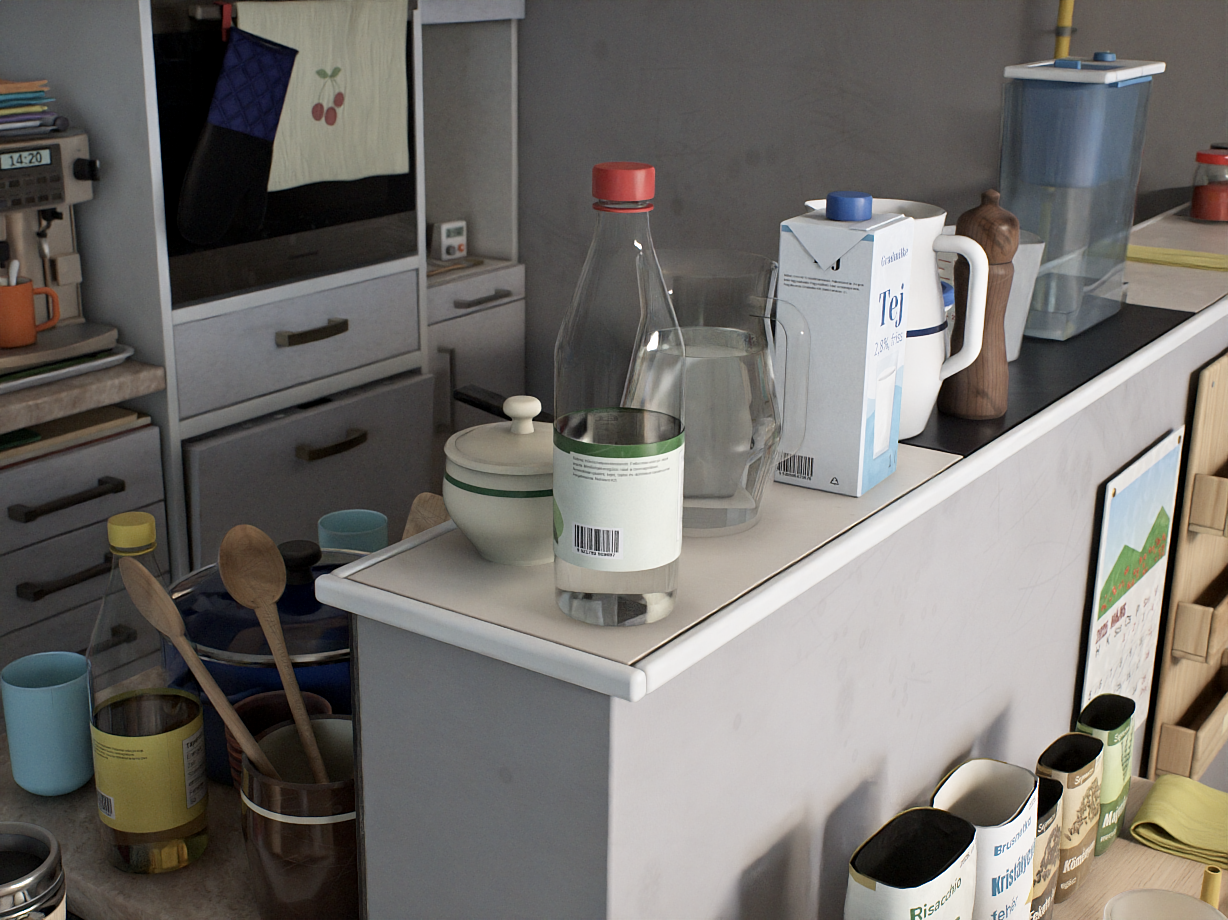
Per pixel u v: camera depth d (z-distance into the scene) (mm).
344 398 2960
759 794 1052
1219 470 1869
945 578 1257
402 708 973
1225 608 1817
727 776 1008
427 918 1007
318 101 2699
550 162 3281
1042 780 1238
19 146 2421
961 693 1338
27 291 2472
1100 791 1324
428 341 3163
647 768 922
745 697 1008
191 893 1204
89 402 2497
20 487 2445
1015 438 1265
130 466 2611
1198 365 1772
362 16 2748
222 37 2512
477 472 966
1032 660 1480
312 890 1129
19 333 2476
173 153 2547
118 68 2499
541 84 3246
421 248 3070
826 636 1092
